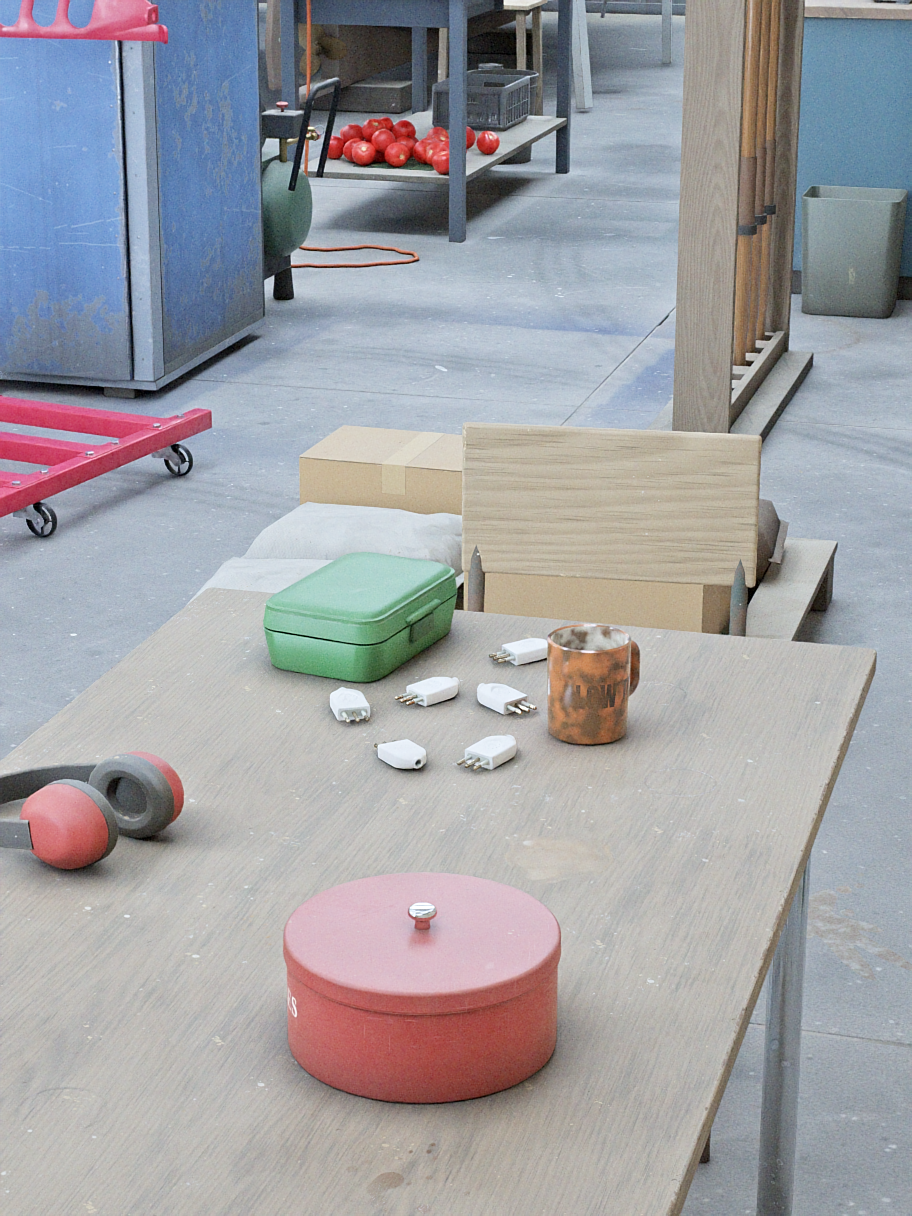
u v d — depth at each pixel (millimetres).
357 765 2353
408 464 4993
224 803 2267
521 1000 1770
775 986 2722
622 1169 1684
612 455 3210
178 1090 1782
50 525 5637
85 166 6511
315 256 8644
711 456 3188
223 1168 1684
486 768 2347
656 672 2593
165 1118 1745
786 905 2088
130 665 2609
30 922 2036
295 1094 1777
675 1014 1891
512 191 9932
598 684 2378
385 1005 1739
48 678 4708
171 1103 1765
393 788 2301
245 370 7052
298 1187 1662
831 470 6087
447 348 7318
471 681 2567
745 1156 3113
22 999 1911
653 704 2506
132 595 5172
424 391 6826
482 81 10258
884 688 4670
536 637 2695
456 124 8763
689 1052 1836
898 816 4109
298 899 2078
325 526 4785
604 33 15509
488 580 4219
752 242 6632
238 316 7226
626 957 1980
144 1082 1792
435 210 9516
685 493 3209
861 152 7849
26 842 2117
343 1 8789
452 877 1911
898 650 4868
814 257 7705
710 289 6120
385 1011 1741
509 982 1754
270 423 6497
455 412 6610
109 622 5011
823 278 7720
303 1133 1727
